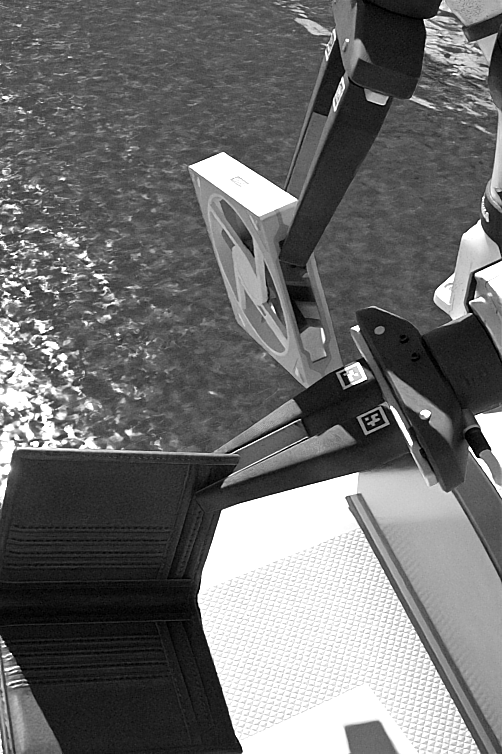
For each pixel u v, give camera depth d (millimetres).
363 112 564
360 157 582
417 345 615
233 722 740
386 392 619
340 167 587
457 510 704
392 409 610
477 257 1046
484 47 929
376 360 638
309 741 729
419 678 769
